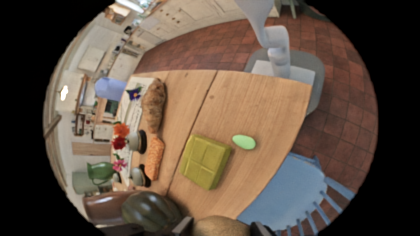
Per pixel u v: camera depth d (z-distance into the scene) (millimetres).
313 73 400
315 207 208
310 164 277
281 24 749
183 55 1587
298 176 289
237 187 131
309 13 466
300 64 448
